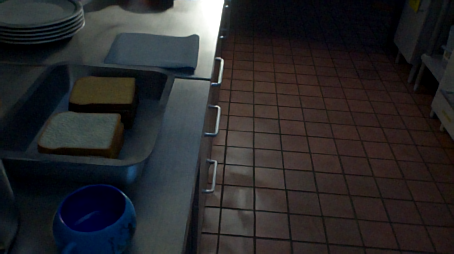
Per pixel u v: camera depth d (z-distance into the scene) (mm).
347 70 3112
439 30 2651
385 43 3567
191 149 783
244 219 1853
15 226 581
